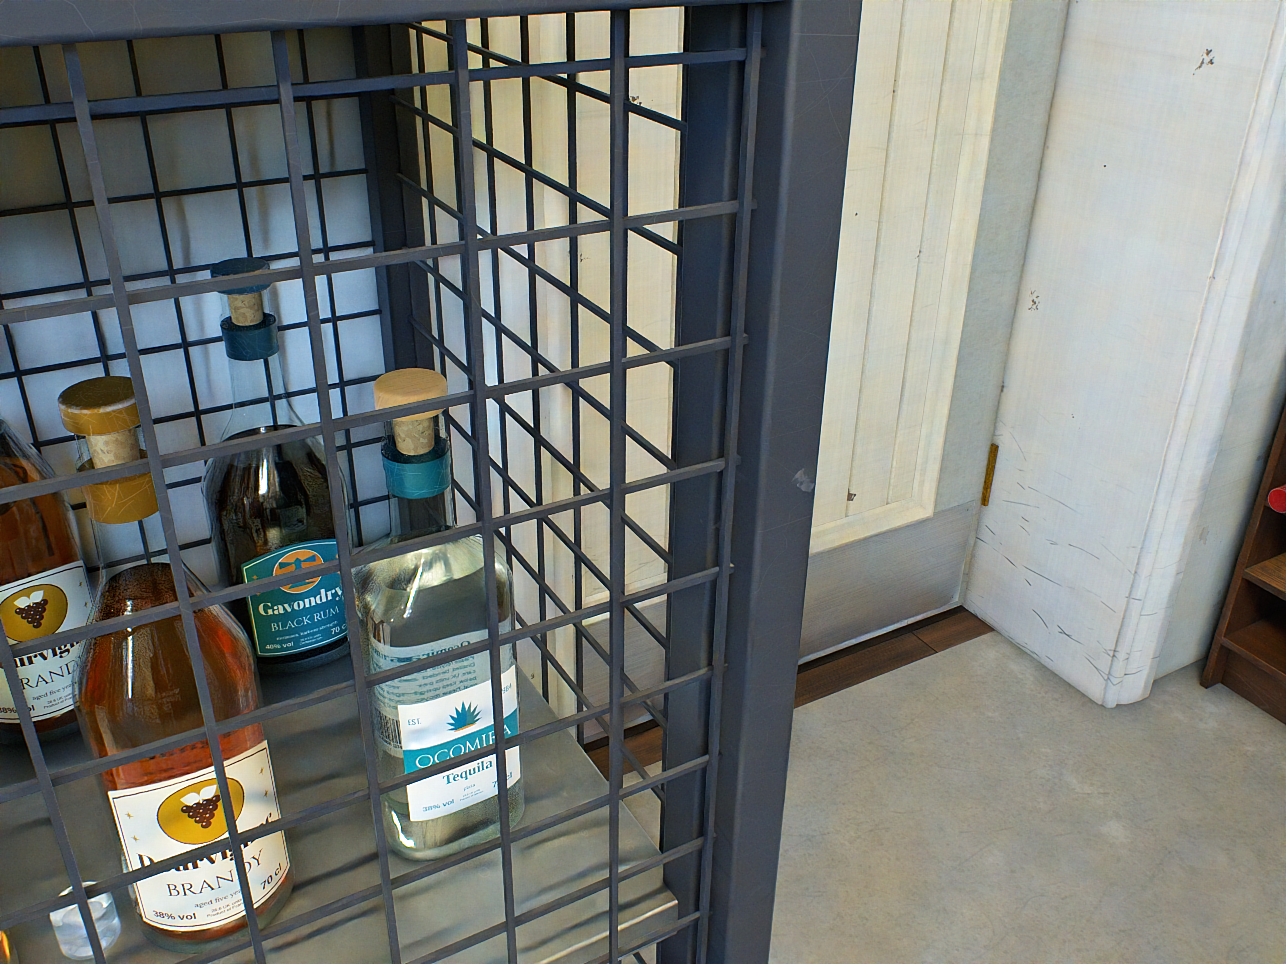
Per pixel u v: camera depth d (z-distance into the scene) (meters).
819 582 1.625
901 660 1.707
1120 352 1.457
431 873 0.461
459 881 0.608
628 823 0.646
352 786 0.668
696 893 0.583
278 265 0.789
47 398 0.750
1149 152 1.357
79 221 0.716
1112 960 1.251
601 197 1.197
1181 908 1.314
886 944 1.266
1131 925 1.292
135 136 0.711
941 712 1.606
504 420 0.710
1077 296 1.496
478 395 0.375
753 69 0.374
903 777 1.494
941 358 1.550
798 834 1.405
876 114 1.328
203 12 0.279
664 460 0.527
